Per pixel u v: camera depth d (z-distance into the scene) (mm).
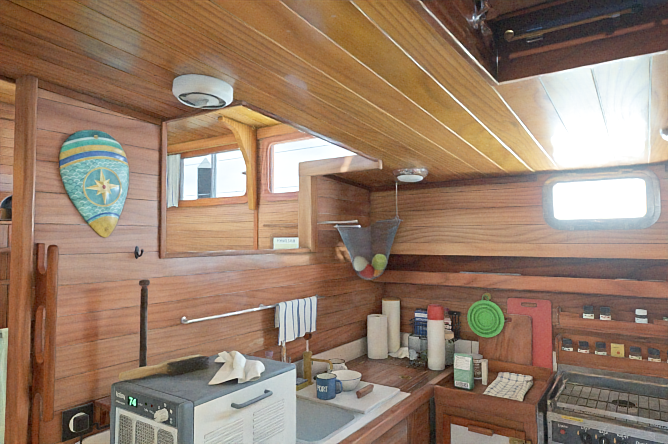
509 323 2454
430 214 2595
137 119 1527
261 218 3526
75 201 1341
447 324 2569
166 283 1600
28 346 1228
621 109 1350
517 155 1923
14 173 1266
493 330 2484
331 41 999
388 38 977
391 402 1901
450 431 2062
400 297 2862
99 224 1392
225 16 913
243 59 1103
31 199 1243
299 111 1463
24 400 1216
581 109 1360
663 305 2114
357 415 1760
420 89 1249
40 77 1264
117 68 1184
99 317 1402
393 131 1644
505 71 1148
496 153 1903
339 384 1966
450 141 1747
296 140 3396
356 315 2643
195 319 1643
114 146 1431
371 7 863
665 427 1737
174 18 932
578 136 1628
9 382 1233
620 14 997
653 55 992
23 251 1226
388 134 1684
